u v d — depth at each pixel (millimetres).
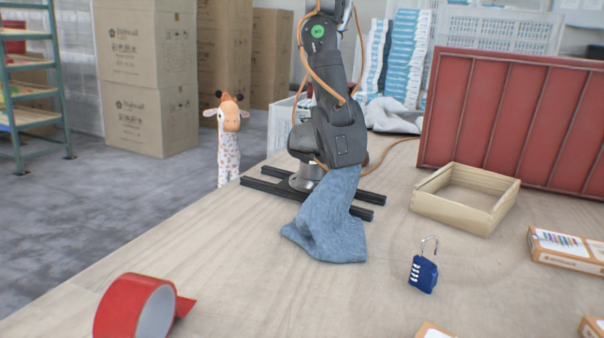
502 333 531
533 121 951
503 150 1028
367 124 1586
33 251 1878
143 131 3202
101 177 2764
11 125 2593
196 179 2856
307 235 713
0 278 1673
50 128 3579
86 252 1907
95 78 3448
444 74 983
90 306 523
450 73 976
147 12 2832
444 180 1001
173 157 3253
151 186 2685
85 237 2030
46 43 3540
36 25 3522
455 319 552
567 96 900
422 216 855
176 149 3321
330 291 592
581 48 5036
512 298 605
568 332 540
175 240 694
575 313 580
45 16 3435
